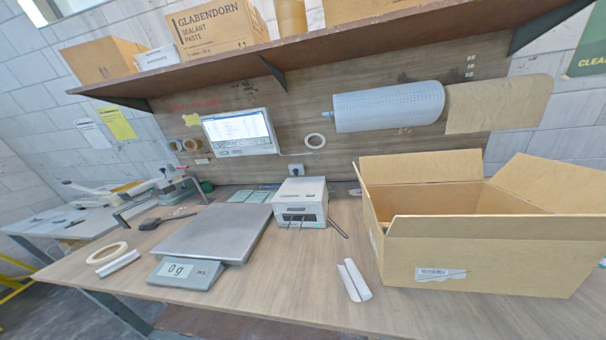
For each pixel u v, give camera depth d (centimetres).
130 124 117.8
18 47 105.8
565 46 63.6
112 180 150.7
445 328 33.1
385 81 75.1
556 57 65.4
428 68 70.3
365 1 45.4
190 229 67.7
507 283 35.7
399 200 58.8
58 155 147.7
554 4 46.3
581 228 24.5
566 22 60.9
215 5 53.5
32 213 162.0
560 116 73.4
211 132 80.5
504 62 65.3
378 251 42.7
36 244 162.3
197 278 48.2
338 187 98.9
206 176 121.2
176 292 47.4
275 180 111.6
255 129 75.6
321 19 72.9
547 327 31.5
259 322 86.3
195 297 45.3
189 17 56.2
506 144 82.1
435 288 39.9
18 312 123.9
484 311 34.9
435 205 57.6
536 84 49.9
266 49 51.9
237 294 44.7
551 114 73.7
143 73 62.0
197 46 59.8
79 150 139.8
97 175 150.9
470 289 38.3
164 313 96.3
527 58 67.0
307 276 47.2
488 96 52.8
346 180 107.3
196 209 94.1
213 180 121.7
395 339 33.5
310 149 96.8
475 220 24.9
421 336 32.4
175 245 59.4
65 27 94.6
